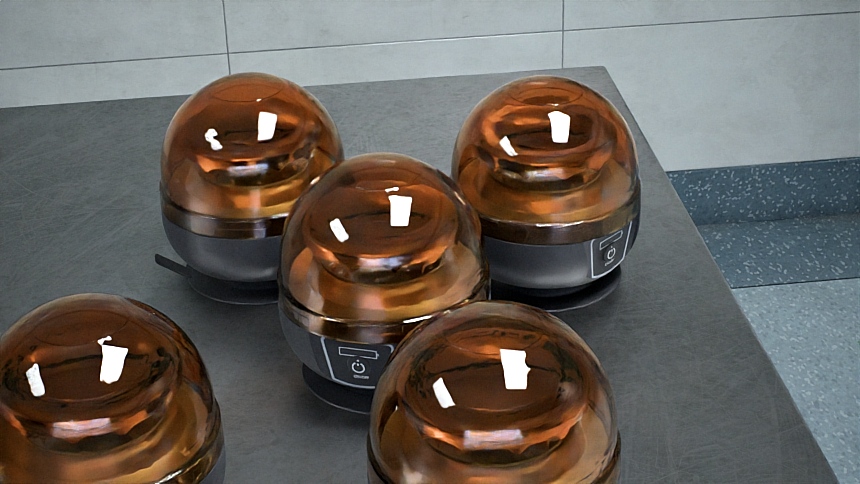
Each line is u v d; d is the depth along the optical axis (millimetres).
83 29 2674
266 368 974
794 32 2833
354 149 1251
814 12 2818
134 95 2743
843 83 2894
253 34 2714
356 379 914
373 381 911
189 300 1049
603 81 1360
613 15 2776
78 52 2692
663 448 890
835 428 2409
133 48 2701
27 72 2699
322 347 907
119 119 1316
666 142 2911
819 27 2834
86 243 1124
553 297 1035
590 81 1361
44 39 2674
